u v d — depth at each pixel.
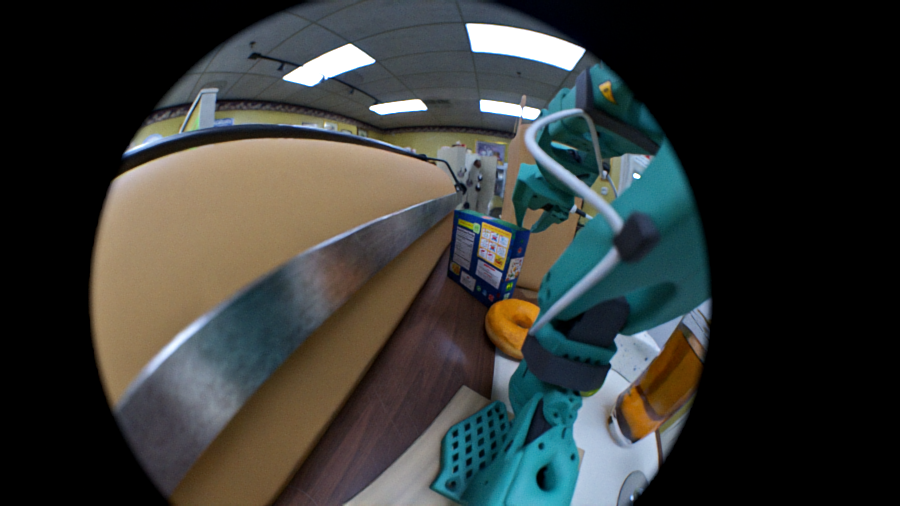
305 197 0.080
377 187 0.134
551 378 0.075
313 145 0.101
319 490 0.096
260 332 0.052
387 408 0.166
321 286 0.076
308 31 0.489
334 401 0.117
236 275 0.052
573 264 0.054
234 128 0.074
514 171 0.288
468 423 0.122
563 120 0.057
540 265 0.307
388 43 0.926
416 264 0.231
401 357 0.218
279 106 1.996
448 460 0.099
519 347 0.190
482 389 0.179
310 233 0.081
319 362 0.099
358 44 0.899
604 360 0.066
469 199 4.063
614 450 0.078
